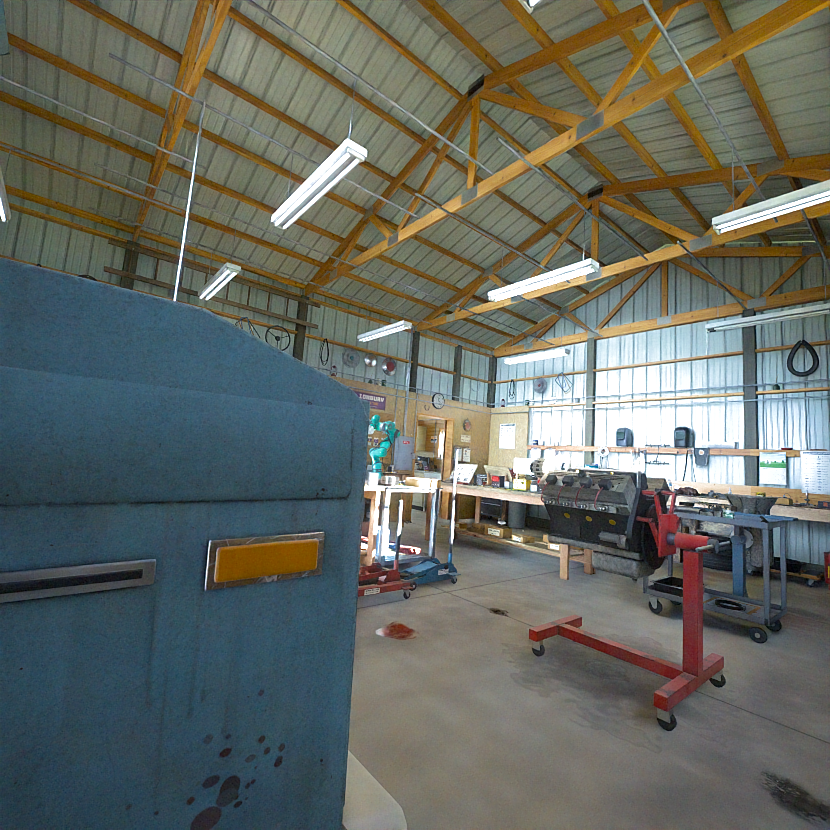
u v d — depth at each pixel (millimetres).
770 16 2423
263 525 453
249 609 440
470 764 1622
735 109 3928
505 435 9351
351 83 4338
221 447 425
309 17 3784
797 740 1910
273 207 5610
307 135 4685
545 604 3648
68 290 358
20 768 326
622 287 7915
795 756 1794
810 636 3284
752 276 6367
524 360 7560
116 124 4390
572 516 2609
